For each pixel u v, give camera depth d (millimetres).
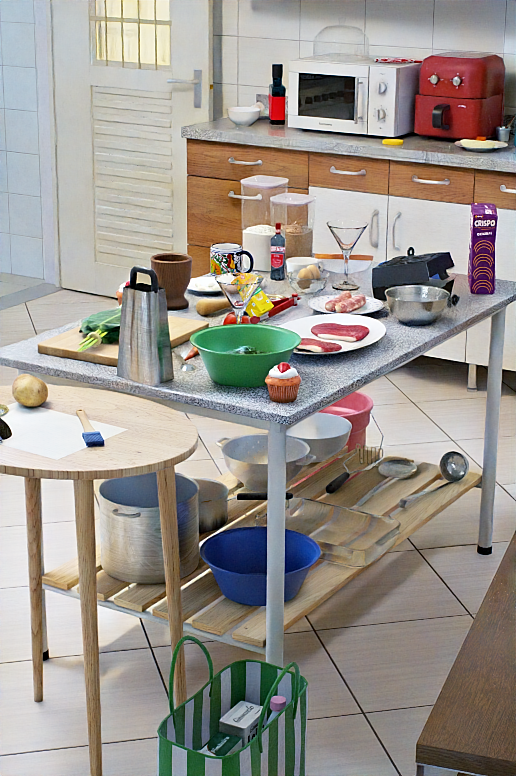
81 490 2871
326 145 5675
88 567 2914
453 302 3894
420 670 3677
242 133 5854
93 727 3007
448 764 2515
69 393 3254
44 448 2931
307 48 6265
